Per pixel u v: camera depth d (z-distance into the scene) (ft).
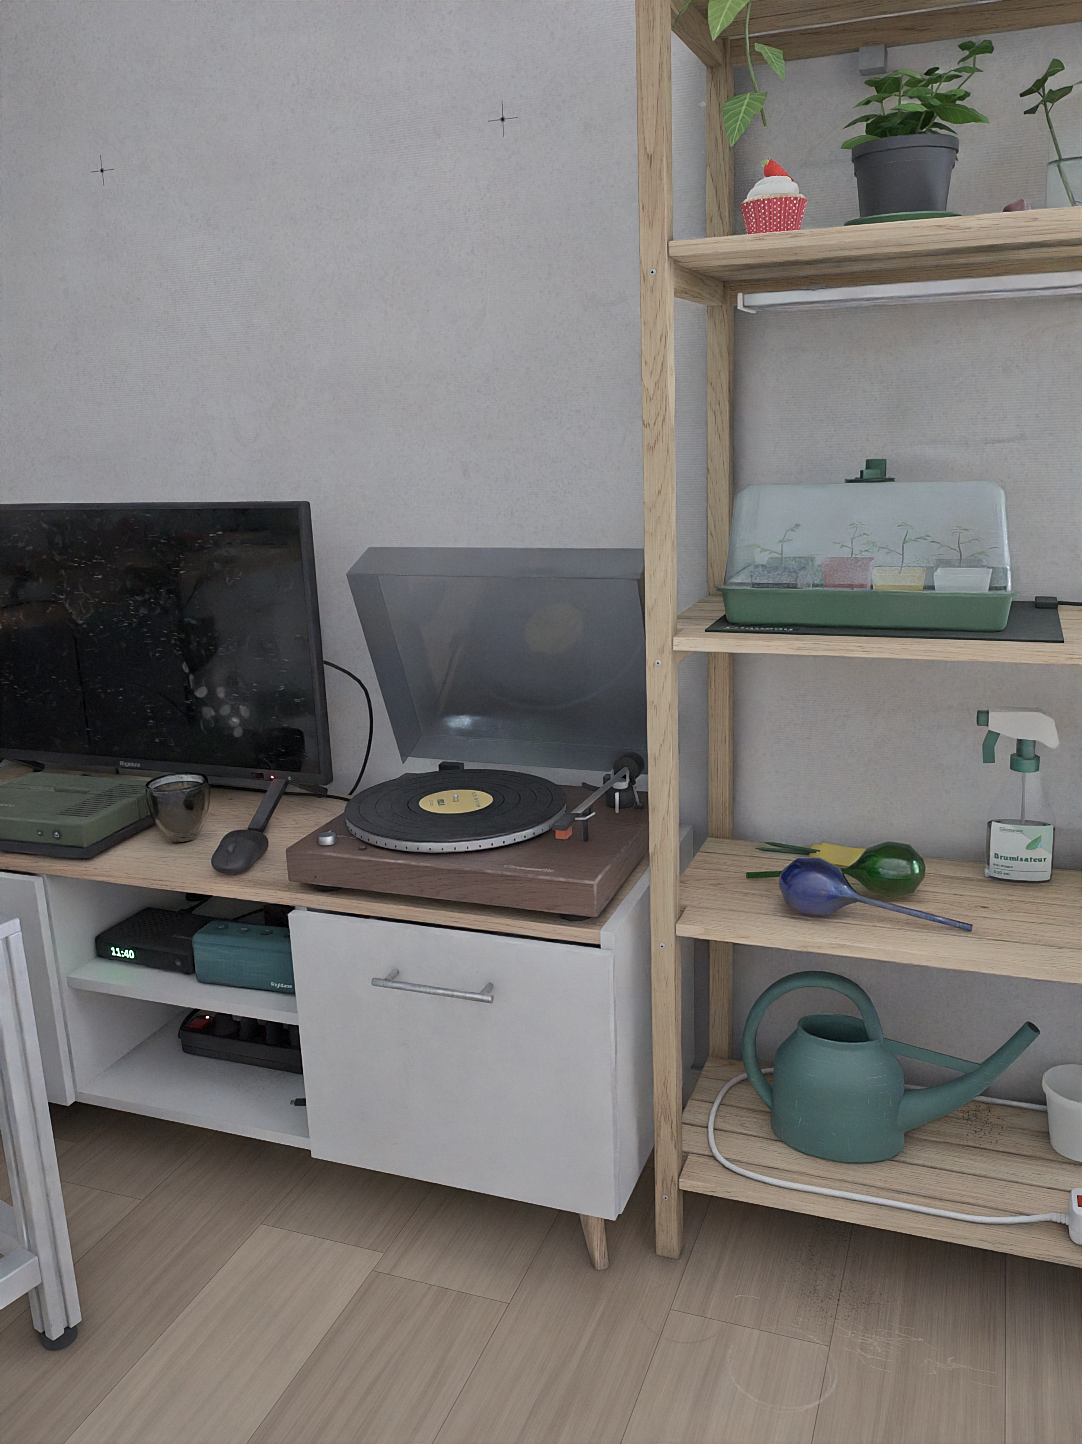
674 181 5.142
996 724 4.870
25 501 6.782
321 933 5.013
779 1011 5.914
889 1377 4.450
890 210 4.125
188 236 6.018
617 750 5.878
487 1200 5.530
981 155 4.716
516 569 5.833
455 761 6.213
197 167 5.909
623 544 5.613
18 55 6.106
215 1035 6.053
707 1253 5.133
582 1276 5.025
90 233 6.212
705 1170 5.053
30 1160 4.510
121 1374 4.599
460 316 5.622
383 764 6.371
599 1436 4.243
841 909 4.801
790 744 5.565
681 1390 4.427
